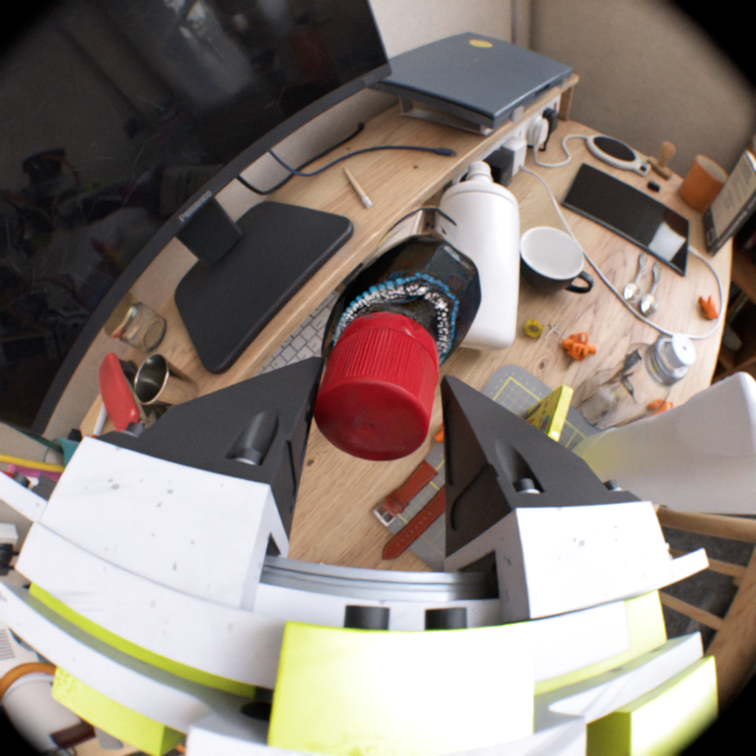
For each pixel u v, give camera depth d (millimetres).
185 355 305
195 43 116
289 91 192
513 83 248
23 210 107
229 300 294
